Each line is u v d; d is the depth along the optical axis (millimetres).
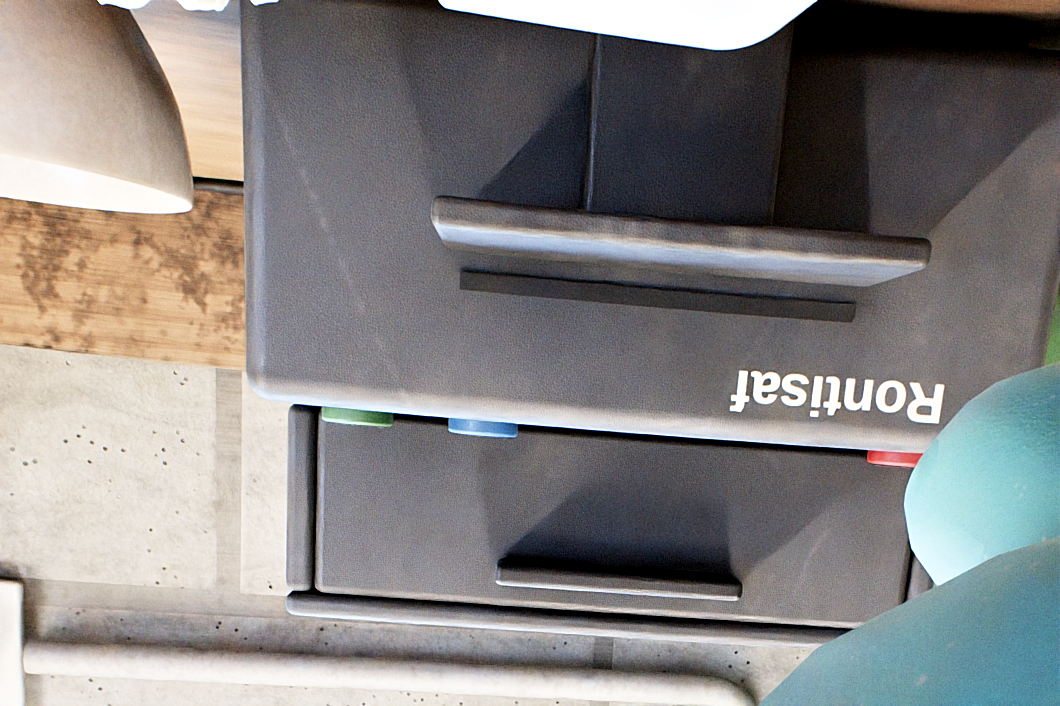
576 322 316
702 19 208
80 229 718
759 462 386
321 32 299
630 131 279
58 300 724
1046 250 319
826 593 396
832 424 325
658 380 320
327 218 307
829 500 389
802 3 198
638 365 319
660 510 387
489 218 266
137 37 329
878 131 311
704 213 284
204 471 776
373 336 313
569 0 206
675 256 281
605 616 394
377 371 315
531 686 807
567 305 315
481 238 278
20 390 754
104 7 319
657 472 384
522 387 318
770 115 280
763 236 270
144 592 788
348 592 387
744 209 284
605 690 814
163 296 730
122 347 733
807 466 387
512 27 301
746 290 317
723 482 386
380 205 307
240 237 728
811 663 60
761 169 282
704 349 319
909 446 330
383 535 383
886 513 392
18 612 771
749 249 271
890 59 308
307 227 307
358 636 809
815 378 322
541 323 315
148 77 326
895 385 324
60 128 305
